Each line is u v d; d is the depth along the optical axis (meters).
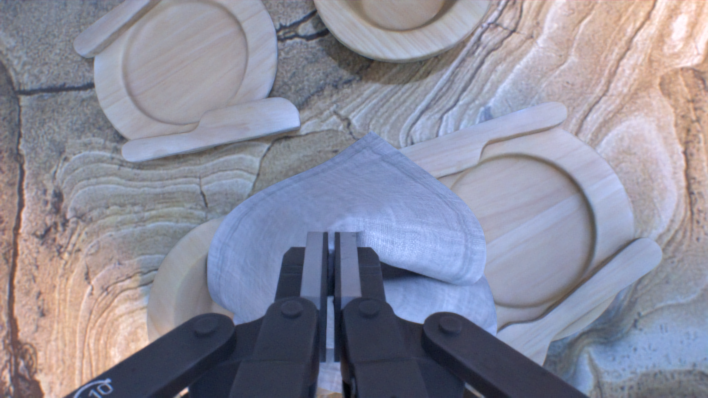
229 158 0.297
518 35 0.285
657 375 0.251
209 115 0.284
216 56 0.303
